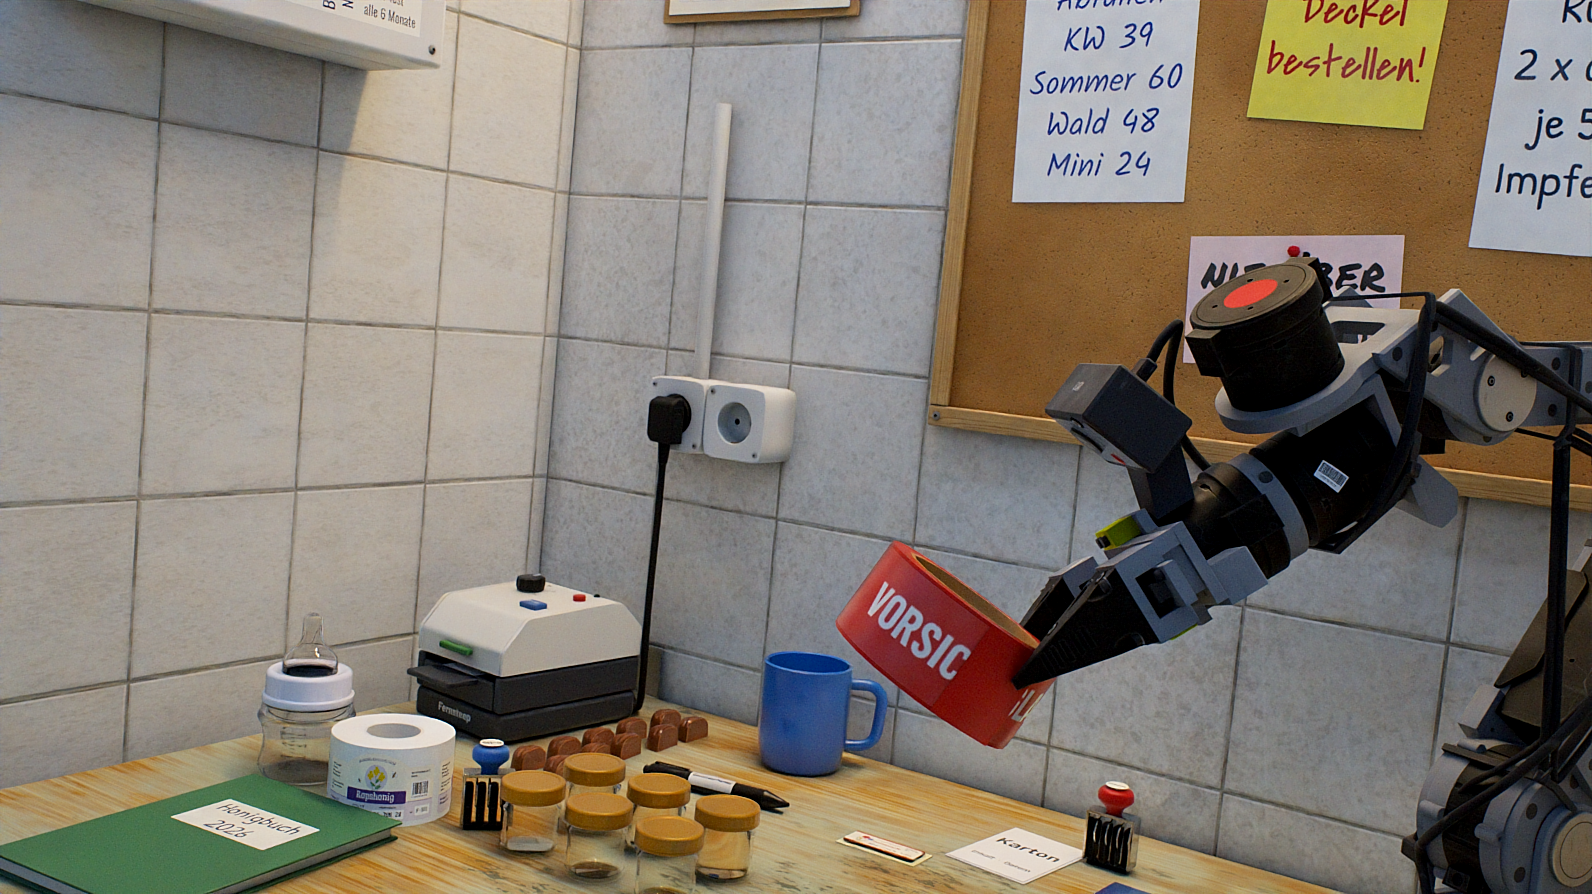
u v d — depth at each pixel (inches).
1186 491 28.23
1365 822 43.50
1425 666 42.51
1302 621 44.42
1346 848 43.82
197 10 42.10
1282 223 44.12
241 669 50.06
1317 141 43.52
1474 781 31.76
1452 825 32.05
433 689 51.77
